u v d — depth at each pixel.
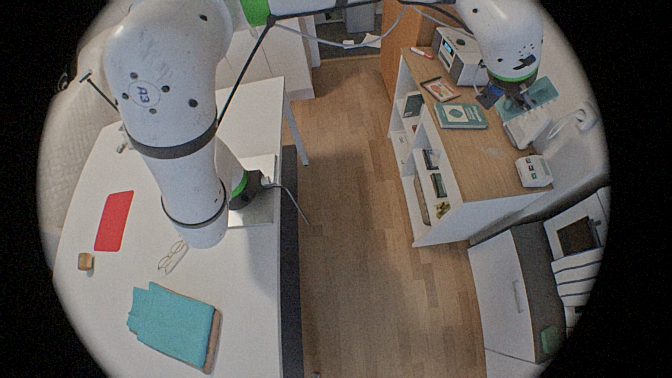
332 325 1.182
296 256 1.160
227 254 0.661
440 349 1.038
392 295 1.217
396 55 1.448
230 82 1.710
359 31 2.491
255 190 0.697
